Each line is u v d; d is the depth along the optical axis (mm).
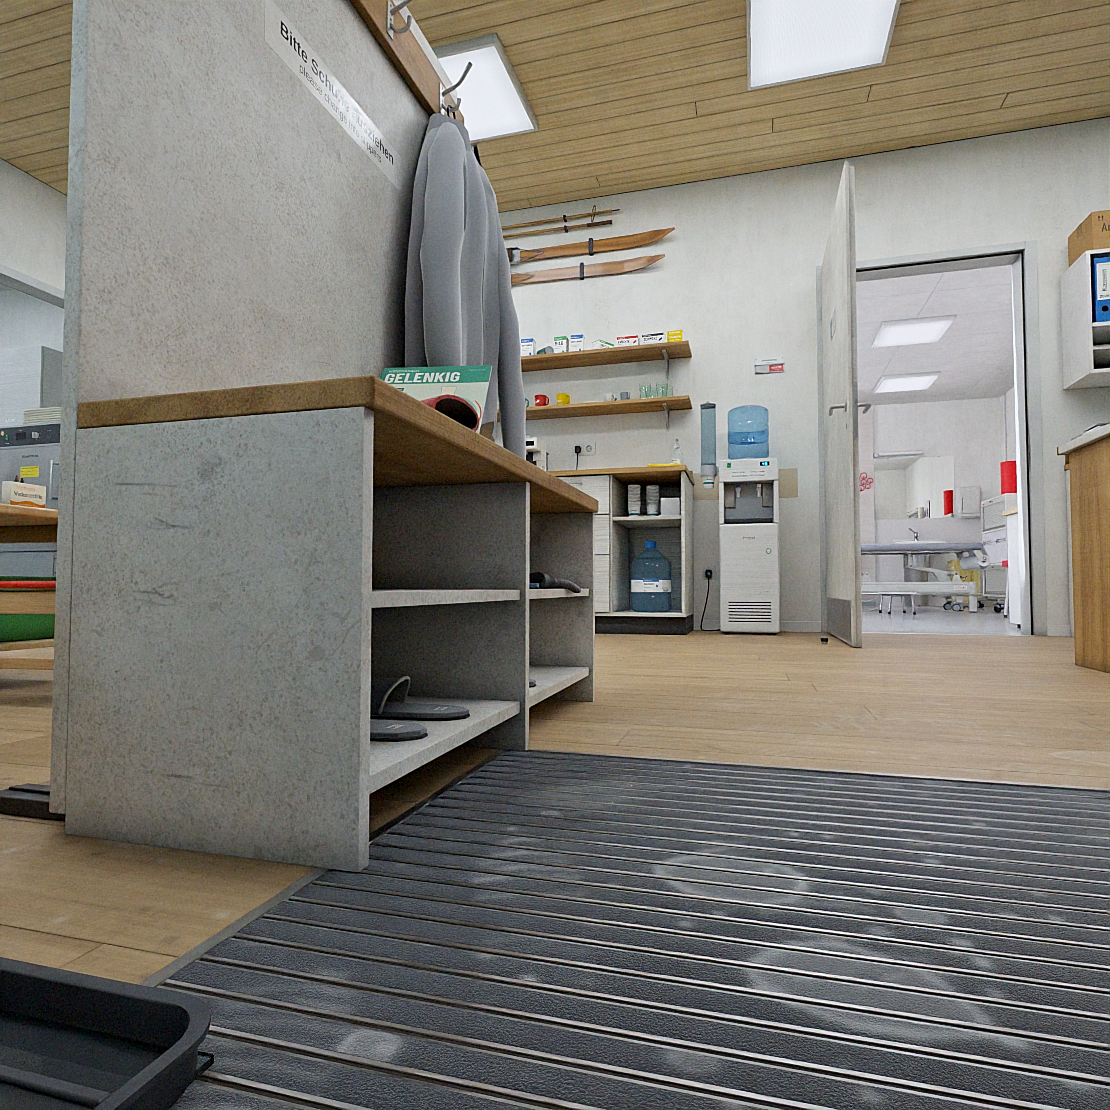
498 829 740
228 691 673
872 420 9391
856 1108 345
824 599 3929
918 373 7996
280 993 442
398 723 864
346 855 631
